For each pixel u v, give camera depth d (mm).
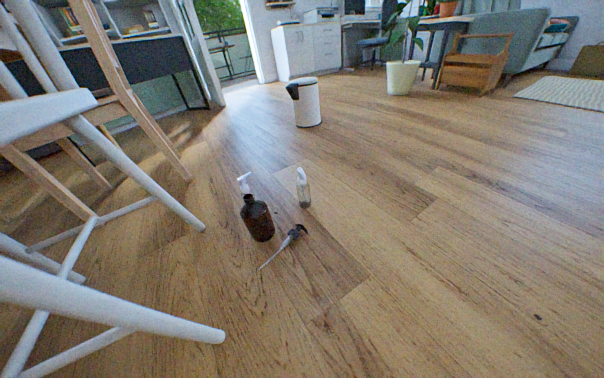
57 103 205
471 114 1076
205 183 816
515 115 1008
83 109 255
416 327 327
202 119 1732
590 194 488
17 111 151
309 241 517
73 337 369
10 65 797
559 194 508
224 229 590
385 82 2018
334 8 2433
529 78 1744
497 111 1080
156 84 1966
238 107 1873
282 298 407
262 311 389
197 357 330
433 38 1644
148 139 1534
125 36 1625
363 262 449
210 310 400
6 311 430
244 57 4063
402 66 1355
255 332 358
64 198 559
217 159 985
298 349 328
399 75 1414
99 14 1578
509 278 359
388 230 509
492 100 1256
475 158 712
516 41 1253
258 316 382
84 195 914
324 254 481
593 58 1579
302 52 2552
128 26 1744
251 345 340
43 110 182
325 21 2483
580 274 334
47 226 735
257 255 502
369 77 2360
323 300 393
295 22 2378
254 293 422
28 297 132
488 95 1360
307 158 861
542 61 1660
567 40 1879
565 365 242
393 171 710
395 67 1390
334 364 303
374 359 300
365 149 863
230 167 895
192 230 603
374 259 450
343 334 338
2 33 474
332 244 501
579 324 275
